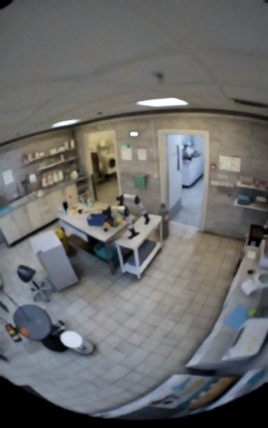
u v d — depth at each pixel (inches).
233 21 4.42
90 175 201.29
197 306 72.09
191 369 29.62
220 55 15.59
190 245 125.42
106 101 65.04
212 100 63.64
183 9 5.27
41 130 145.51
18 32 3.25
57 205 170.91
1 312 48.11
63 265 86.24
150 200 162.26
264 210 92.04
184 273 99.19
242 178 105.84
